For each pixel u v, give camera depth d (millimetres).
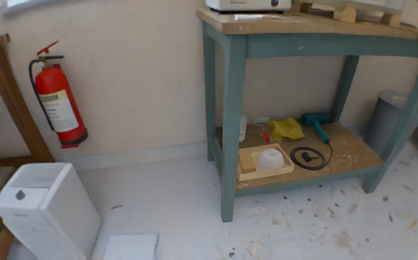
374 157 1027
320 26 536
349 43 611
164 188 1212
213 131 1258
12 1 800
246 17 526
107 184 1241
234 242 942
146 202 1133
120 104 1153
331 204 1087
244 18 527
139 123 1238
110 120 1196
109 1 870
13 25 830
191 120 1283
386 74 1318
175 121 1269
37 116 1067
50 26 876
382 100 1175
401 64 1290
